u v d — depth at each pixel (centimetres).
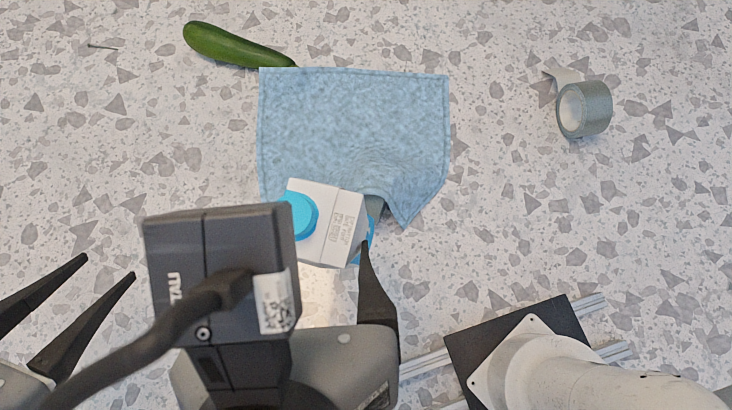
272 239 12.0
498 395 46.5
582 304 54.7
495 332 53.1
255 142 63.5
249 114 64.9
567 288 57.3
